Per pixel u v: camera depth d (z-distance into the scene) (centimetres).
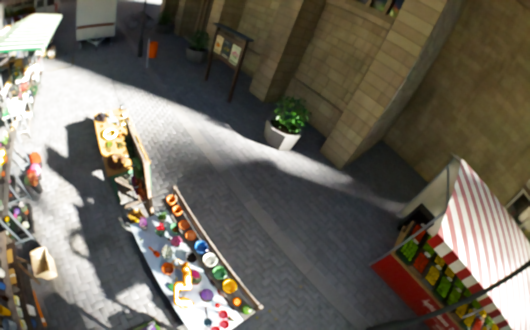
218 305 193.8
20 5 747.3
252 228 385.1
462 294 268.4
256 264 335.0
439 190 448.3
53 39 628.7
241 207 411.5
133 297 226.8
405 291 330.4
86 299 190.9
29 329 83.1
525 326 91.6
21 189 233.9
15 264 119.5
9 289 86.6
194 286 206.0
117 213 307.0
